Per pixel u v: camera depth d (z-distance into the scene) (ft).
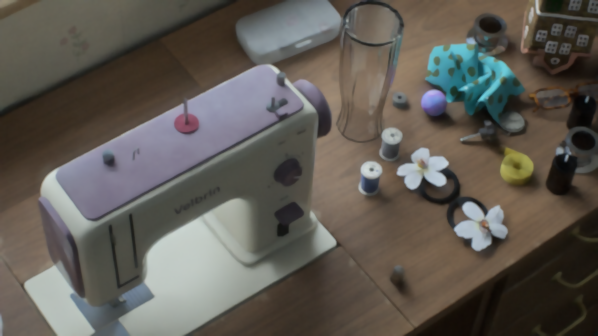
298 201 4.992
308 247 5.127
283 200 4.908
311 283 5.029
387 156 5.425
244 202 4.784
